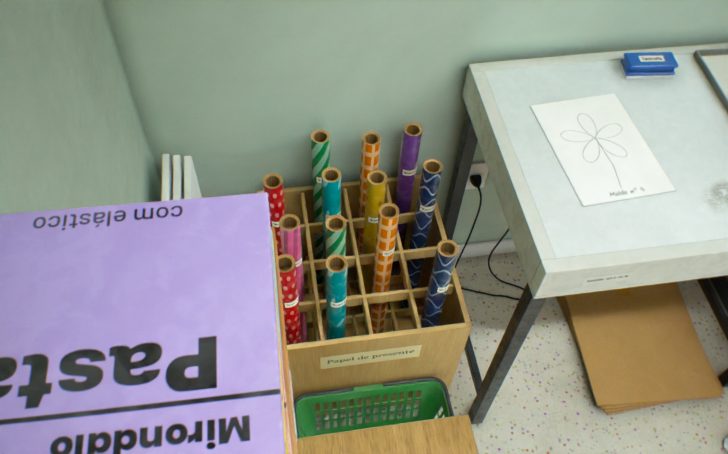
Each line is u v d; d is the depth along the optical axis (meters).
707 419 2.060
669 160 1.466
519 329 1.531
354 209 2.015
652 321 2.218
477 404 1.932
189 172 1.625
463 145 1.789
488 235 2.309
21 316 0.518
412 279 2.025
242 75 1.582
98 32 1.304
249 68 1.569
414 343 1.694
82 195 1.078
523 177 1.426
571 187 1.414
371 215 1.701
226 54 1.527
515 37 1.614
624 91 1.589
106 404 0.480
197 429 0.471
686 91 1.595
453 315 1.782
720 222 1.370
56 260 0.548
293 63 1.576
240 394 0.486
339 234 1.529
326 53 1.567
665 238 1.344
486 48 1.628
